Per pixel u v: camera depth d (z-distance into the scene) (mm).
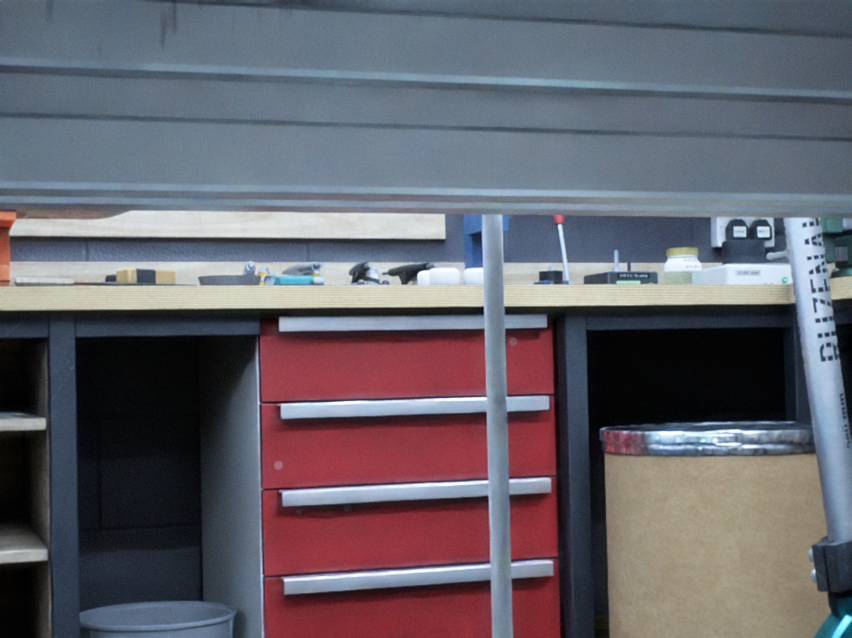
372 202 425
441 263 3191
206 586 2933
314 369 2469
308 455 2459
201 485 2976
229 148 382
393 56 396
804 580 2282
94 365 2974
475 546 2545
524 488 2541
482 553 2548
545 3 395
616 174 414
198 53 380
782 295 2675
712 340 3414
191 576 3017
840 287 2523
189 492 3023
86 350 2970
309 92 400
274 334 2450
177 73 382
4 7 366
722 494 2280
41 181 367
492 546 519
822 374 1340
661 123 432
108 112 384
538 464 2588
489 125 415
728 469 2280
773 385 3459
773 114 443
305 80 395
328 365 2476
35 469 2579
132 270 2453
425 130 398
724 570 2276
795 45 433
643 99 430
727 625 2273
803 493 2289
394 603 2495
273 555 2434
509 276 3239
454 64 401
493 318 521
